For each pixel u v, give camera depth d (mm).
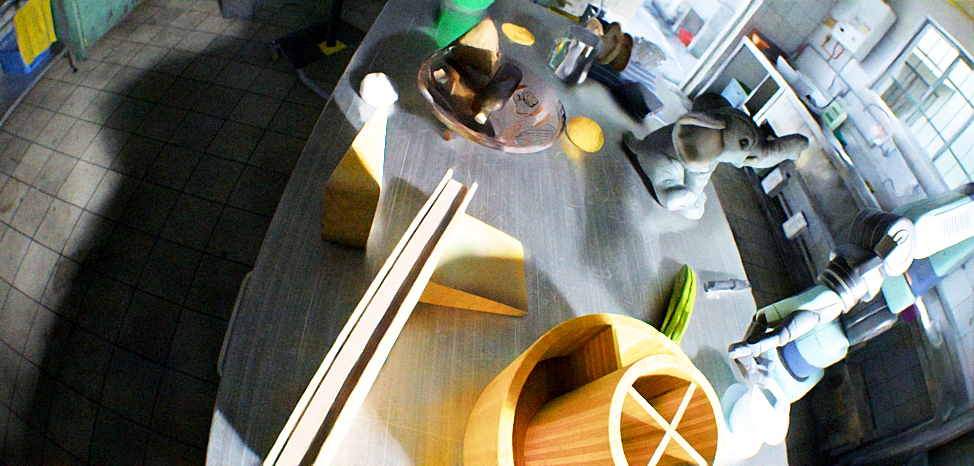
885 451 1221
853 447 1398
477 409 336
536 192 580
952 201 270
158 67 1344
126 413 667
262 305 339
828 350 551
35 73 807
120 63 1251
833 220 1821
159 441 681
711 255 670
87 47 1113
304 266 382
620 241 590
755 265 2237
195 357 871
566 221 569
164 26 1494
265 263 364
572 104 772
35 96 906
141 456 625
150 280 913
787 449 1462
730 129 574
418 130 562
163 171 1121
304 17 1946
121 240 918
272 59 1659
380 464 300
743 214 2546
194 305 951
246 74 1541
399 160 515
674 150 649
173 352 843
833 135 2249
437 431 339
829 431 1478
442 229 233
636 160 745
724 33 2897
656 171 671
